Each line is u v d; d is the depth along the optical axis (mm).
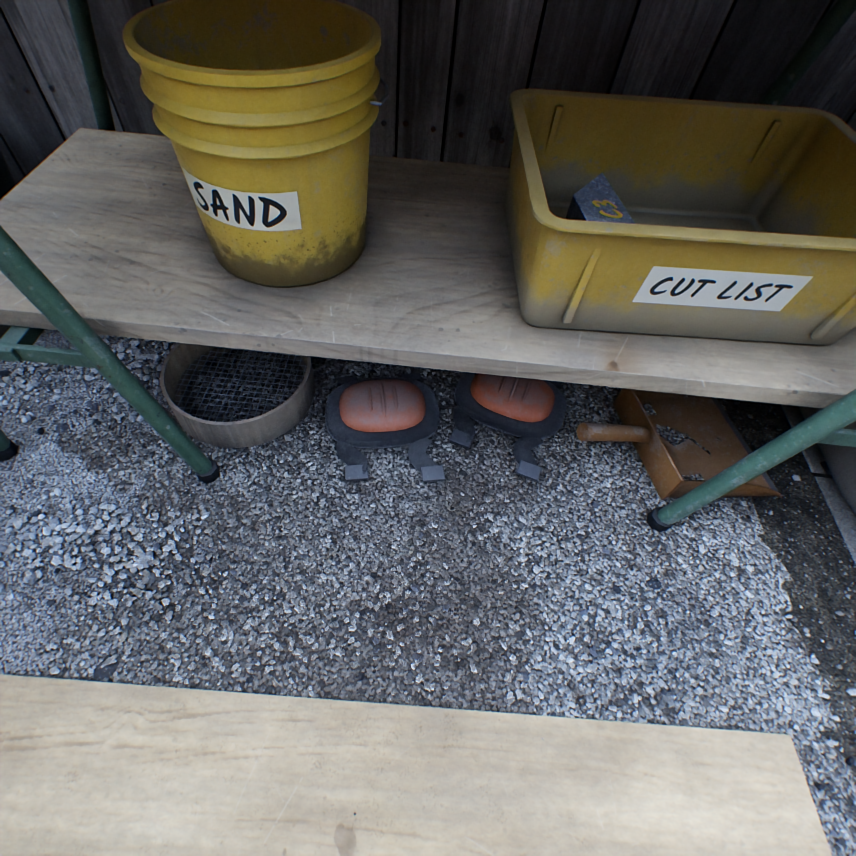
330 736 586
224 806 543
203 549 724
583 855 532
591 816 553
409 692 621
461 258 674
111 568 693
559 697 625
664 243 483
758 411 936
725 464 850
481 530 757
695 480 750
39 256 635
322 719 596
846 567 756
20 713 586
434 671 636
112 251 648
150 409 647
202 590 682
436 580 708
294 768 566
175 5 520
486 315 606
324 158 503
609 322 579
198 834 528
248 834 530
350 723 595
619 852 535
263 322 581
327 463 815
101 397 881
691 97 847
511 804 556
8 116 984
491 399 864
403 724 597
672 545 757
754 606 706
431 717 603
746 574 734
